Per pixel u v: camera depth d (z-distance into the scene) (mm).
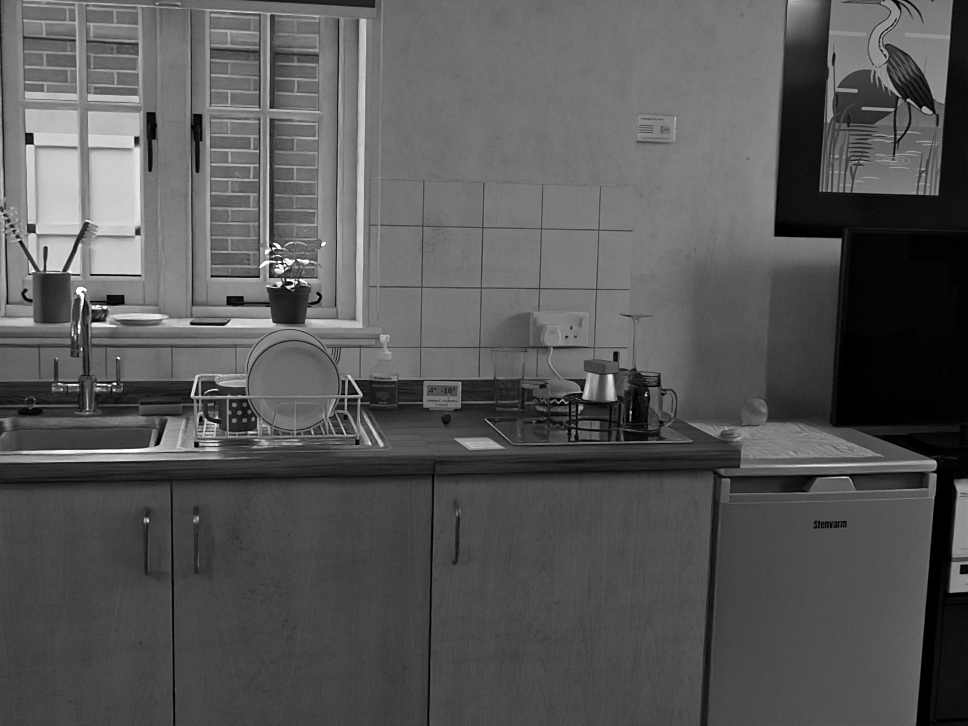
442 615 2431
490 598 2448
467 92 2896
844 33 3250
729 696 2764
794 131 3258
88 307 2655
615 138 2987
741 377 3331
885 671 2839
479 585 2439
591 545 2478
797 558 2746
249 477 2293
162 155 2949
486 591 2444
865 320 3140
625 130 2990
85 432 2626
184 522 2299
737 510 2704
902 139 3329
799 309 3339
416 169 2896
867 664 2824
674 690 2563
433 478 2399
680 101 3185
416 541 2400
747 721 2780
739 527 2710
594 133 2975
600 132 2977
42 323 2805
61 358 2783
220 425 2452
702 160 3220
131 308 2986
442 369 2975
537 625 2477
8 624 2257
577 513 2461
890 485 2804
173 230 2981
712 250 3261
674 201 3220
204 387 2850
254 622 2354
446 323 2961
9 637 2260
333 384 2463
